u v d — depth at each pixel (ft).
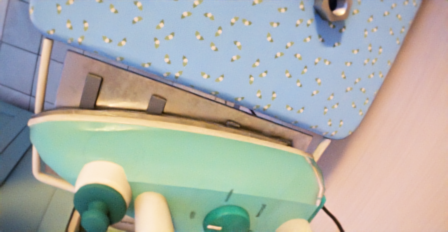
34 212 2.077
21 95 3.549
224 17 0.760
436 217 1.024
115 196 0.594
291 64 0.847
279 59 0.835
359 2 0.793
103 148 0.690
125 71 0.816
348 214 1.563
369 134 1.632
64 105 0.825
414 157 1.258
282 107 0.904
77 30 0.709
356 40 0.845
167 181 0.679
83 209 0.595
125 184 0.642
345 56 0.863
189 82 0.831
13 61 3.332
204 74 0.820
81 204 0.589
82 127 0.738
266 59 0.829
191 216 0.726
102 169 0.627
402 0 0.807
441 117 1.164
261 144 0.887
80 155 0.662
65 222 2.146
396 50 0.886
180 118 0.868
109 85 0.825
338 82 0.898
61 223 2.113
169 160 0.711
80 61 0.780
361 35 0.840
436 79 1.247
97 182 0.593
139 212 0.622
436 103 1.214
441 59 1.240
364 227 1.406
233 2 0.747
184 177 0.696
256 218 0.771
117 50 0.752
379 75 0.913
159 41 0.761
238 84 0.849
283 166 0.822
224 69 0.823
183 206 0.711
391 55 0.888
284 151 0.903
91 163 0.644
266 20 0.780
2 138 2.618
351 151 1.737
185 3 0.729
